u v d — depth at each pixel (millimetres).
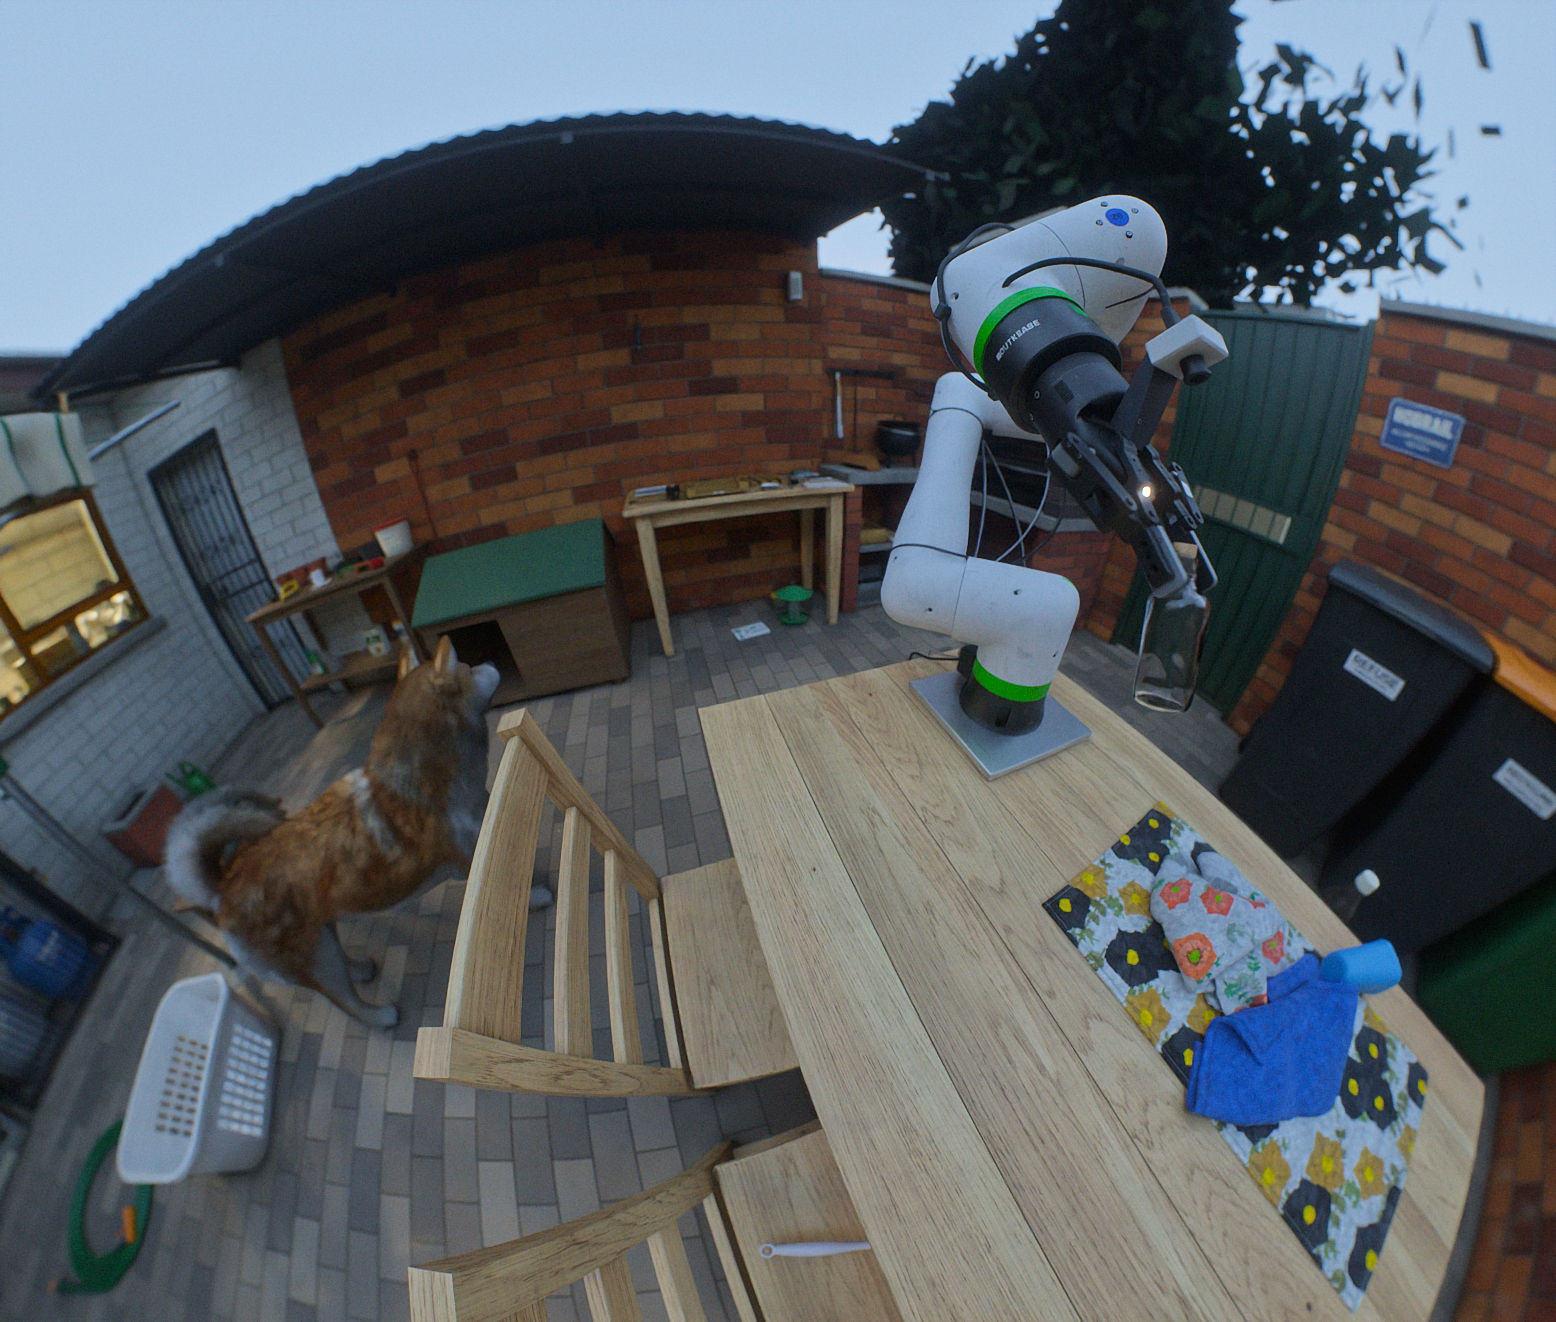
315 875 477
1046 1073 230
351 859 535
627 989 411
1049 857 427
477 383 1530
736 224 1425
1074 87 861
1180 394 1303
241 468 1059
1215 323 978
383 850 591
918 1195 163
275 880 408
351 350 1118
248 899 351
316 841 497
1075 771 538
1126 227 156
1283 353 753
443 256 1023
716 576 2621
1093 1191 128
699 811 1347
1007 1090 226
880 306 1942
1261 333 802
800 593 2369
